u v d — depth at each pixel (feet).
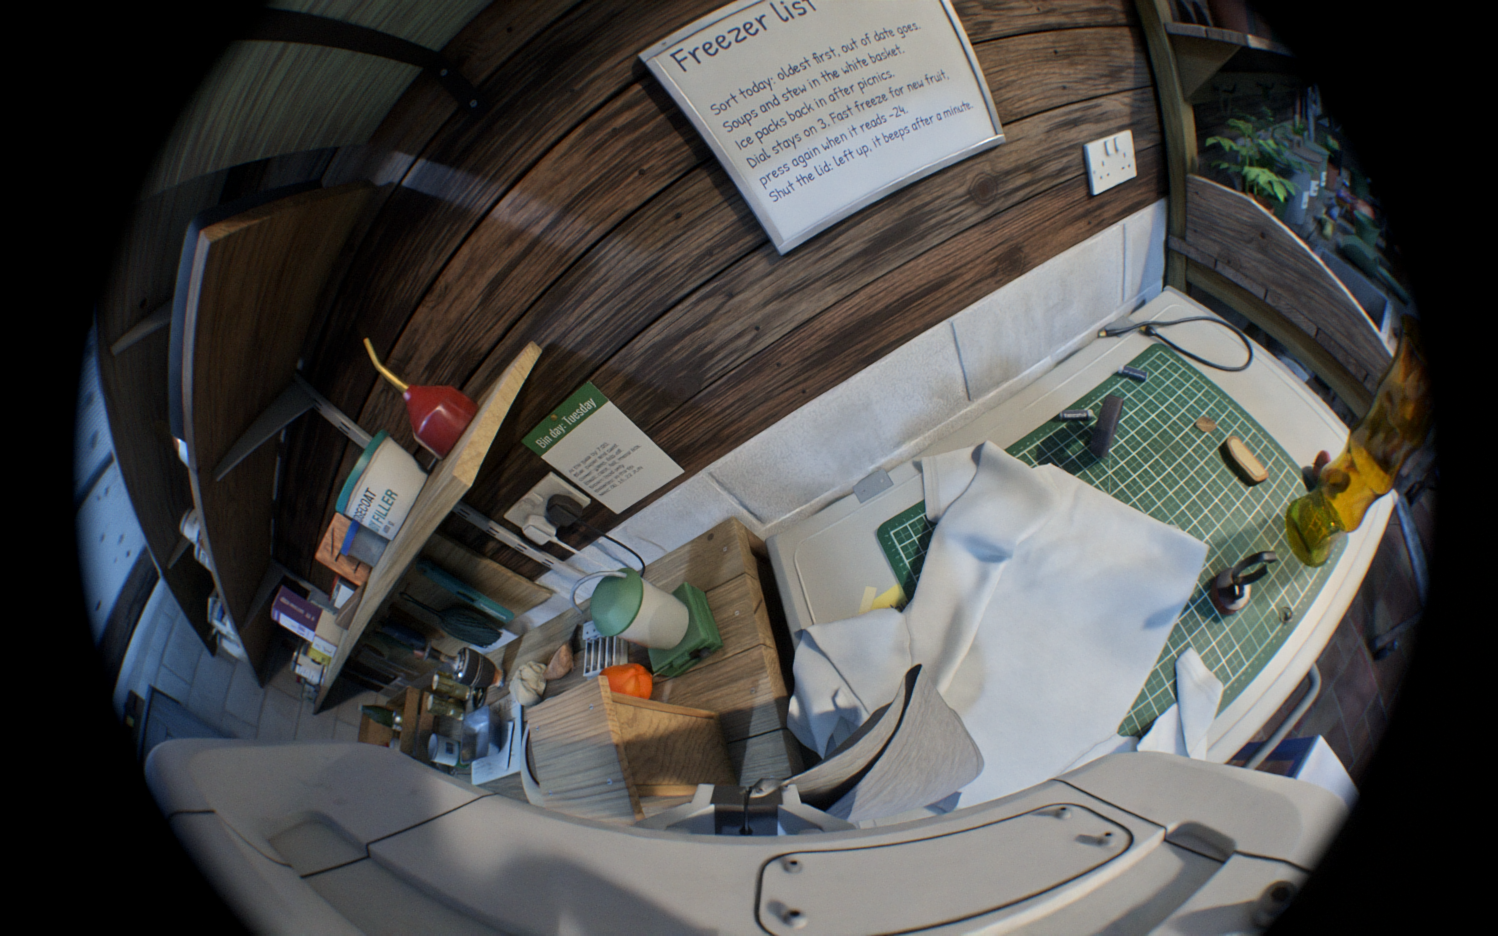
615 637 1.990
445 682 2.553
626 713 1.092
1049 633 1.073
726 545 2.064
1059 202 1.246
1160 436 1.113
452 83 0.576
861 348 1.693
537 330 1.323
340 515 1.260
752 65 0.809
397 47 0.307
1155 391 1.202
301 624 1.304
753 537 2.264
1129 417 1.249
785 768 1.221
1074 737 0.819
